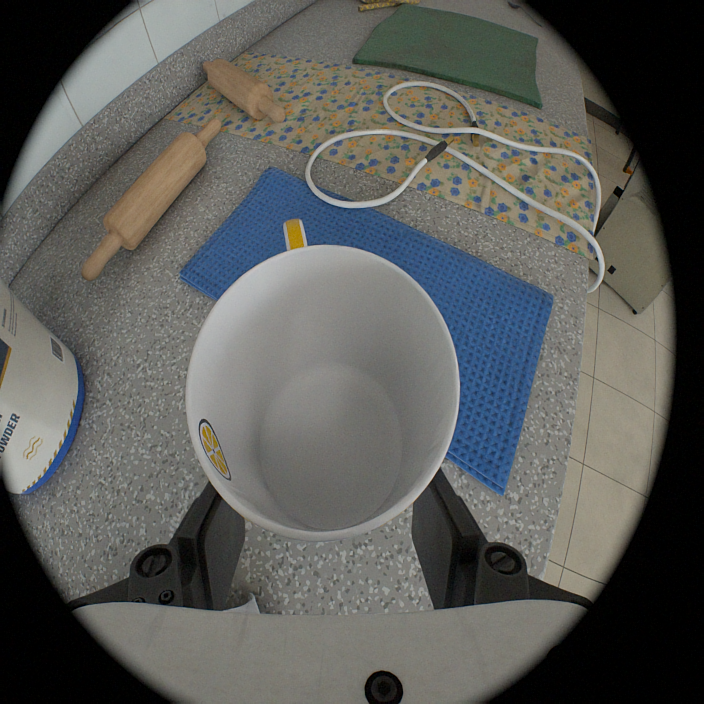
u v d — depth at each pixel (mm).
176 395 244
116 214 287
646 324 1210
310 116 403
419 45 483
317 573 186
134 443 229
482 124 374
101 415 241
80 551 195
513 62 450
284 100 428
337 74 454
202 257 298
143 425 235
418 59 458
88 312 289
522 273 271
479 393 222
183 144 331
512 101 400
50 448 209
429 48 476
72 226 352
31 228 326
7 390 166
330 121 394
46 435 203
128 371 257
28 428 186
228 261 295
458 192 320
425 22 535
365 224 301
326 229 303
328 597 180
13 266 318
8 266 311
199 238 318
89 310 290
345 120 392
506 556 74
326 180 342
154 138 419
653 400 1061
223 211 333
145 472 219
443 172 335
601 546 876
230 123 413
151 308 284
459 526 80
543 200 309
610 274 1256
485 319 248
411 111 394
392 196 315
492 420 213
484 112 387
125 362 261
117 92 376
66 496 213
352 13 586
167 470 219
